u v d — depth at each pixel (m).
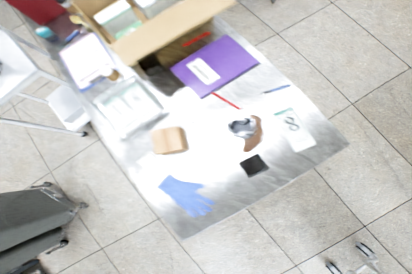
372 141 1.579
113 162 1.809
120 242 1.705
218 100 0.844
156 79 0.889
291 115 0.801
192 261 1.615
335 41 1.725
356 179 1.556
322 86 1.687
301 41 1.761
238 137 0.782
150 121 0.828
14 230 1.129
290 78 1.728
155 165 0.835
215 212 0.786
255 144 0.790
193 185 0.808
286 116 0.803
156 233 1.681
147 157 0.843
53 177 1.864
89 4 0.829
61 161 1.875
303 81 1.712
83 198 1.799
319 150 0.772
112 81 0.881
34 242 1.370
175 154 0.834
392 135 1.566
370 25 1.708
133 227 1.710
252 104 0.826
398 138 1.557
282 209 1.595
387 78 1.630
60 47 0.982
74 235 1.762
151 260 1.654
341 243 1.502
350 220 1.518
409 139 1.545
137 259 1.668
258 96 0.827
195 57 0.863
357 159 1.576
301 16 1.794
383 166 1.543
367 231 1.491
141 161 0.844
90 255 1.719
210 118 0.838
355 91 1.648
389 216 1.487
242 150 0.787
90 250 1.726
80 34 0.977
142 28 0.711
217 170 0.807
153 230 1.688
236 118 0.772
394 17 1.693
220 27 0.889
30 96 1.550
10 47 1.021
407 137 1.549
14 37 1.141
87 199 1.793
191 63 0.862
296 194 1.598
